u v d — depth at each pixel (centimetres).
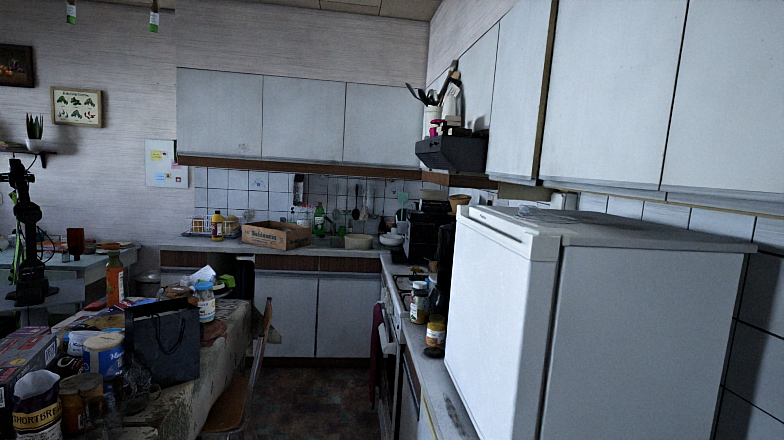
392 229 304.4
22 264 200.6
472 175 214.4
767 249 78.3
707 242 71.1
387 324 201.5
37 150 278.8
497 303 81.0
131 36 285.5
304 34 268.5
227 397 168.6
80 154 292.6
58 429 89.7
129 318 115.2
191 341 120.4
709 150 57.2
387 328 200.7
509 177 128.8
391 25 273.9
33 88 283.1
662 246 70.1
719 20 56.6
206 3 259.1
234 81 267.7
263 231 262.1
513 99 124.9
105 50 284.9
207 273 188.3
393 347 163.6
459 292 107.7
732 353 84.2
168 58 290.2
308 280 266.2
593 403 73.2
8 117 283.9
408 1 244.5
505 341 76.1
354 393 252.7
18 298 189.8
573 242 68.1
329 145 280.6
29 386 89.6
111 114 291.2
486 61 155.3
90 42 283.1
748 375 80.7
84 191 296.5
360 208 321.6
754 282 80.5
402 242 255.6
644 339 72.5
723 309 73.4
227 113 270.0
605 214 111.0
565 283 69.1
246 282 279.7
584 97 88.6
